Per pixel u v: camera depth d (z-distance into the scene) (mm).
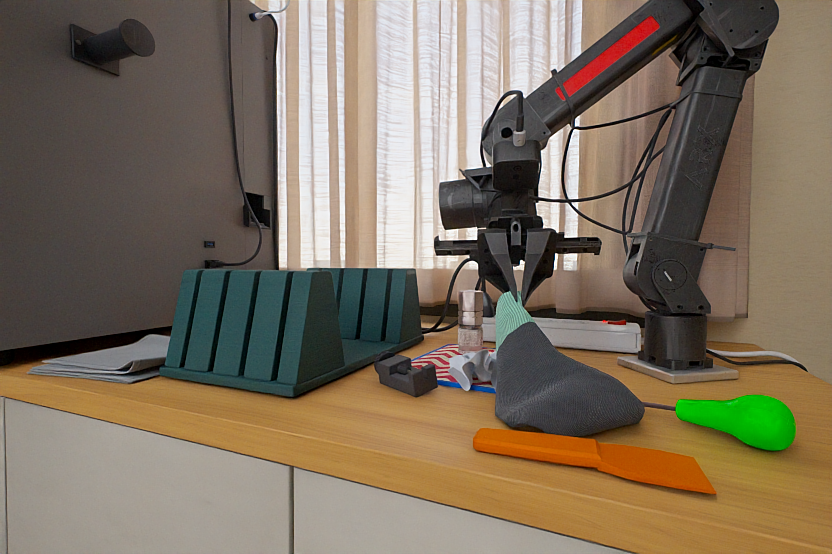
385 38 807
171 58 658
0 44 475
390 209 843
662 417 338
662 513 210
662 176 470
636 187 648
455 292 810
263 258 840
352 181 851
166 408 358
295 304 395
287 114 869
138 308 617
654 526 211
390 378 410
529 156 387
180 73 672
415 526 270
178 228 672
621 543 218
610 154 684
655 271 442
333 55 815
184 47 678
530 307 696
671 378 430
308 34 874
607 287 694
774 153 636
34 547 455
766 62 637
